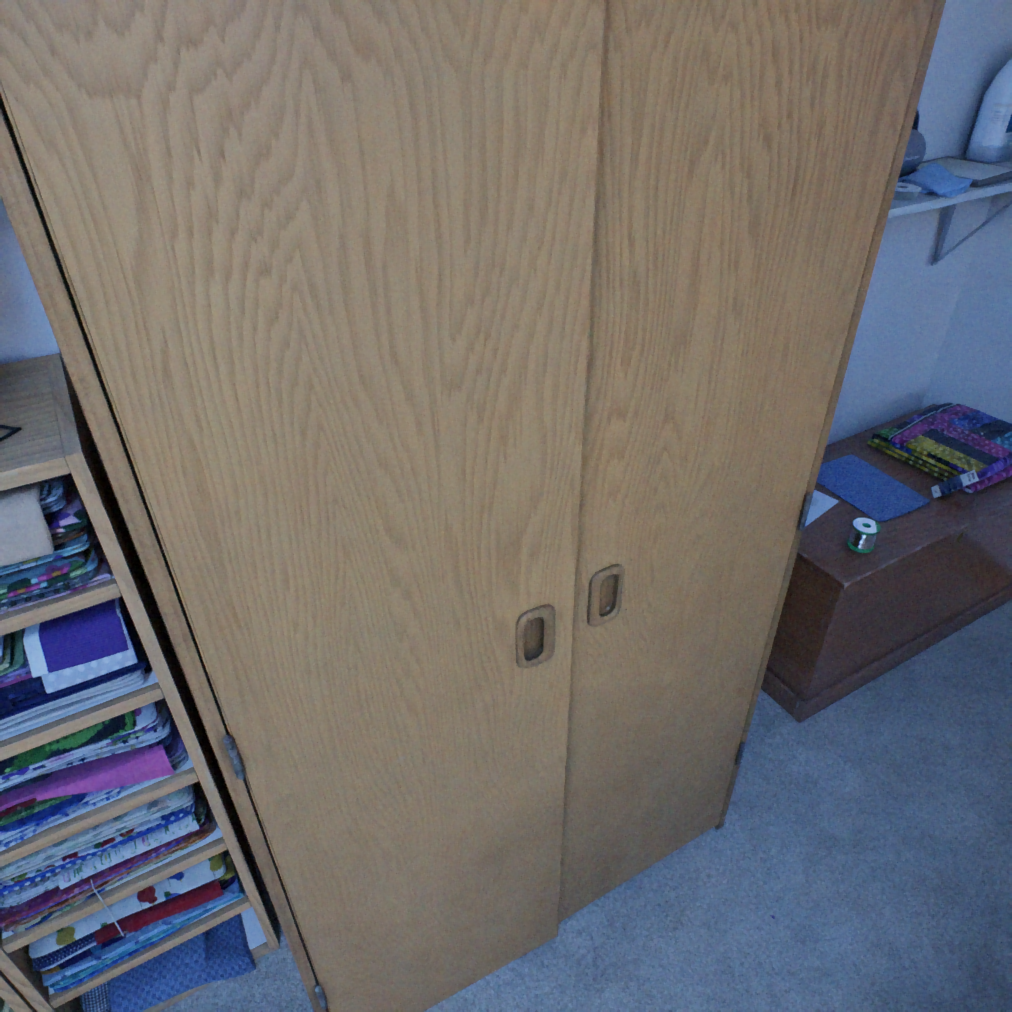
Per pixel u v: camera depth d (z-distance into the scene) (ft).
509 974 5.059
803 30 2.516
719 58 2.409
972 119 6.253
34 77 1.595
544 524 3.008
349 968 4.092
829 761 6.354
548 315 2.504
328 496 2.472
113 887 4.205
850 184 2.997
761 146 2.674
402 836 3.677
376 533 2.642
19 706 3.314
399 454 2.516
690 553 3.742
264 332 2.098
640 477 3.256
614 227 2.533
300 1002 4.943
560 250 2.397
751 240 2.880
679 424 3.209
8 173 1.659
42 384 3.366
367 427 2.406
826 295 3.267
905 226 6.516
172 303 1.949
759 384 3.344
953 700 6.852
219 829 4.477
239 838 4.794
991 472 6.587
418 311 2.280
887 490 6.668
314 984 4.016
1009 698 6.859
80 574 3.170
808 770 6.288
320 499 2.464
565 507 3.014
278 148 1.877
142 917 4.401
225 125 1.800
